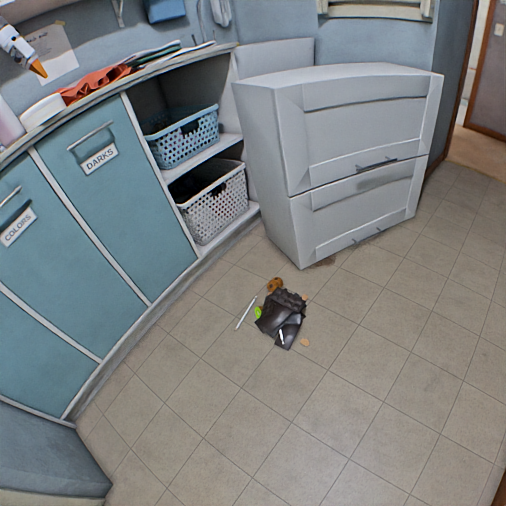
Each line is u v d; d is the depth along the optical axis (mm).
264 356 1024
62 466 632
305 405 932
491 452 815
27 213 448
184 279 1170
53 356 717
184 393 969
